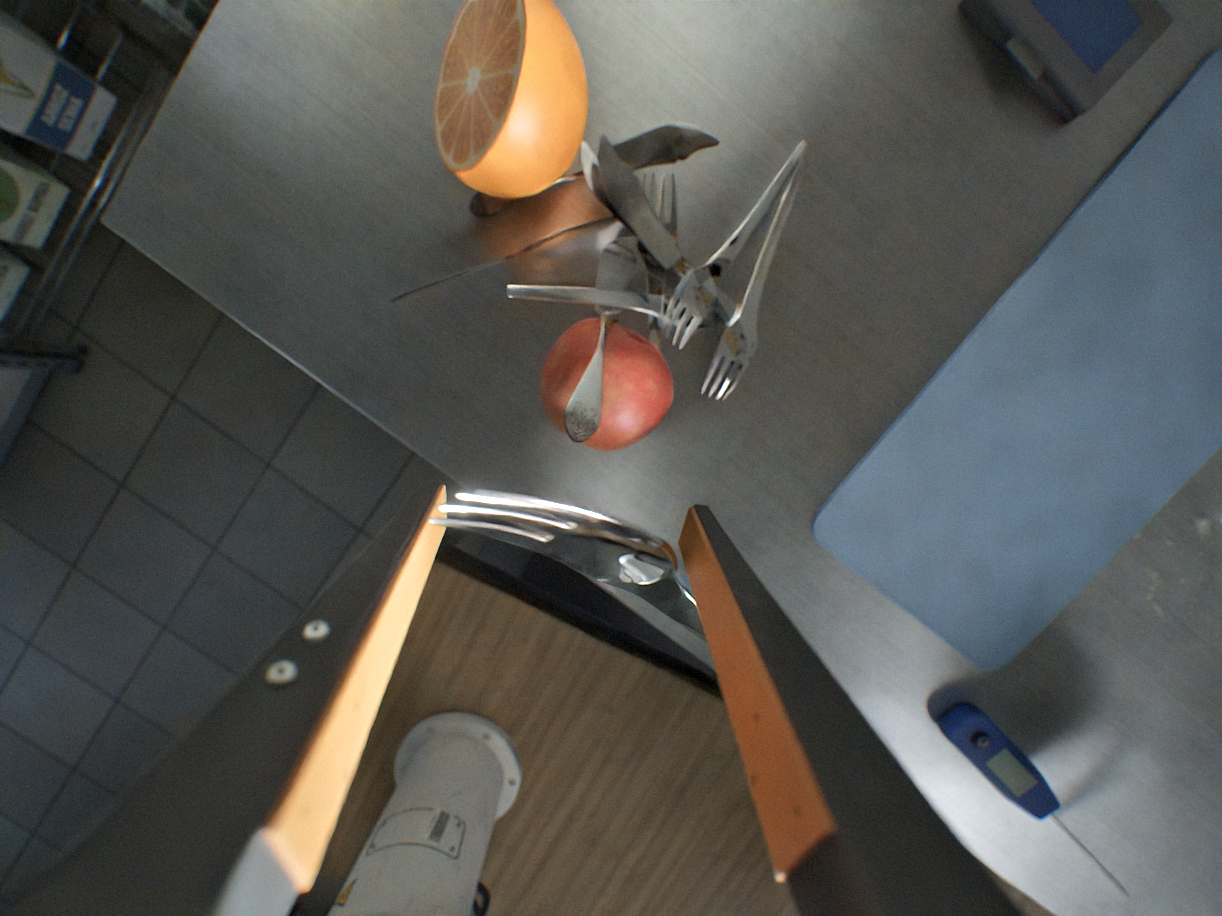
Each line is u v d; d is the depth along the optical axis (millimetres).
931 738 351
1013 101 283
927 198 292
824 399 313
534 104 211
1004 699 345
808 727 57
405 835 310
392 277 305
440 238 300
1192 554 326
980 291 300
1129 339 299
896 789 52
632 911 445
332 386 316
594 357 220
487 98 221
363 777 426
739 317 293
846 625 338
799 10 277
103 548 1291
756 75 283
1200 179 284
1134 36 262
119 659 1344
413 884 280
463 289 305
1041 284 295
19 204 930
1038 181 290
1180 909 372
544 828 431
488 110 221
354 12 281
